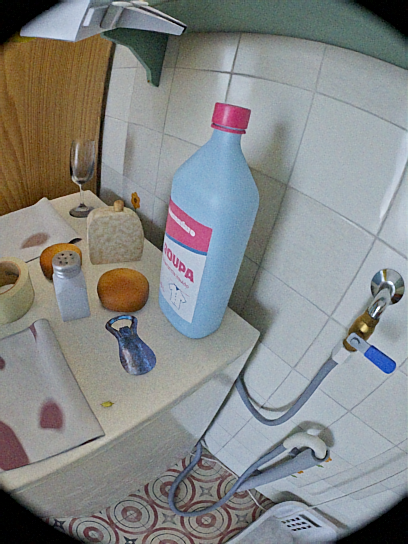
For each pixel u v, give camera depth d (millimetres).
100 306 399
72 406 256
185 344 378
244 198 268
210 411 544
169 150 532
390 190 277
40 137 555
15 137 498
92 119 637
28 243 468
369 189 298
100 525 572
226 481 847
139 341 361
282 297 460
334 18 147
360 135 278
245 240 308
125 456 324
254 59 328
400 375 328
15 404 234
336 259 367
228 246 295
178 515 690
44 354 298
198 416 486
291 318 460
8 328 318
